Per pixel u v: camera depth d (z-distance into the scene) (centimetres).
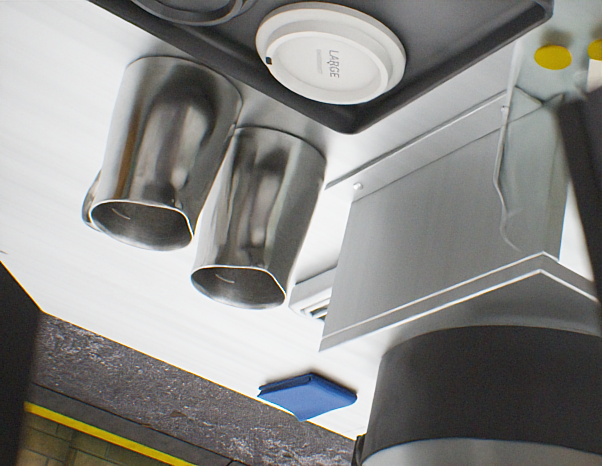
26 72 94.7
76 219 114.5
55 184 109.4
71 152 104.0
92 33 88.9
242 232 91.9
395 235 94.5
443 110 89.5
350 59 83.4
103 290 127.2
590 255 7.4
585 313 82.5
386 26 81.7
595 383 82.5
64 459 468.2
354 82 85.6
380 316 91.5
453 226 88.7
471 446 81.5
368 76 84.7
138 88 88.8
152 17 83.9
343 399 138.4
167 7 81.9
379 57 82.0
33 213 114.9
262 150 94.5
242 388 144.2
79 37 89.6
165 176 85.9
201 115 88.4
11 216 116.3
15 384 8.8
